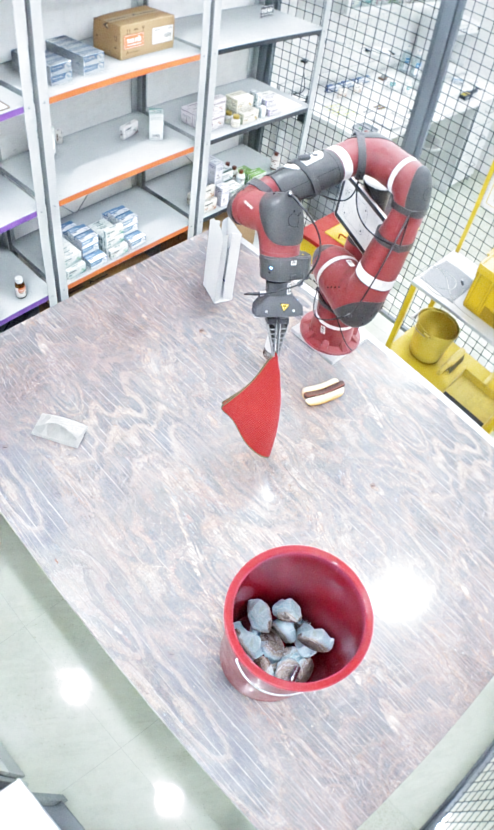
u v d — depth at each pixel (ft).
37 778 6.347
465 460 5.540
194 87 8.662
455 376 8.630
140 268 7.026
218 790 6.281
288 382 6.064
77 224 8.775
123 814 6.123
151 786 6.317
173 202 9.117
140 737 6.655
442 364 8.763
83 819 6.081
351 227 5.269
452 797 5.831
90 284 9.246
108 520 5.193
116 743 6.611
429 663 4.428
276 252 3.786
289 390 6.006
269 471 5.474
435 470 5.476
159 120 7.467
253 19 7.455
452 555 4.971
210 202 8.851
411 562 4.946
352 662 3.442
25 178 7.158
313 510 5.247
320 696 4.321
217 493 5.346
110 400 5.918
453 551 4.993
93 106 7.784
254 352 6.288
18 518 5.194
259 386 4.541
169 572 4.927
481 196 7.158
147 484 5.395
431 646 4.509
